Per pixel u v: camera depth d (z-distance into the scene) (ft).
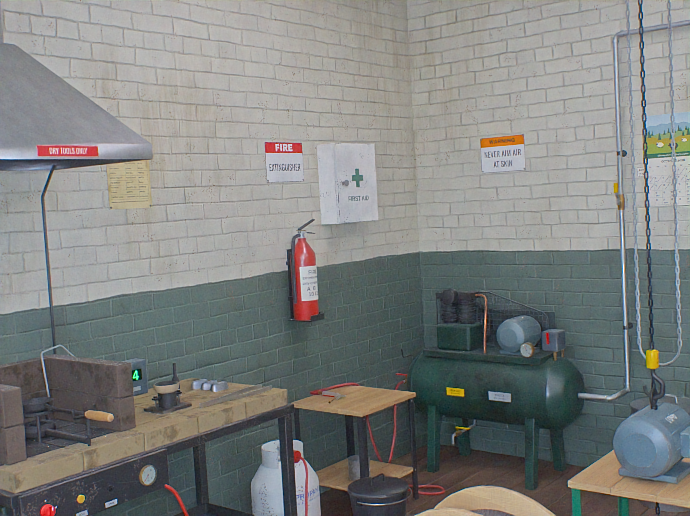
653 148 14.465
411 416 14.430
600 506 13.759
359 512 12.466
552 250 15.759
